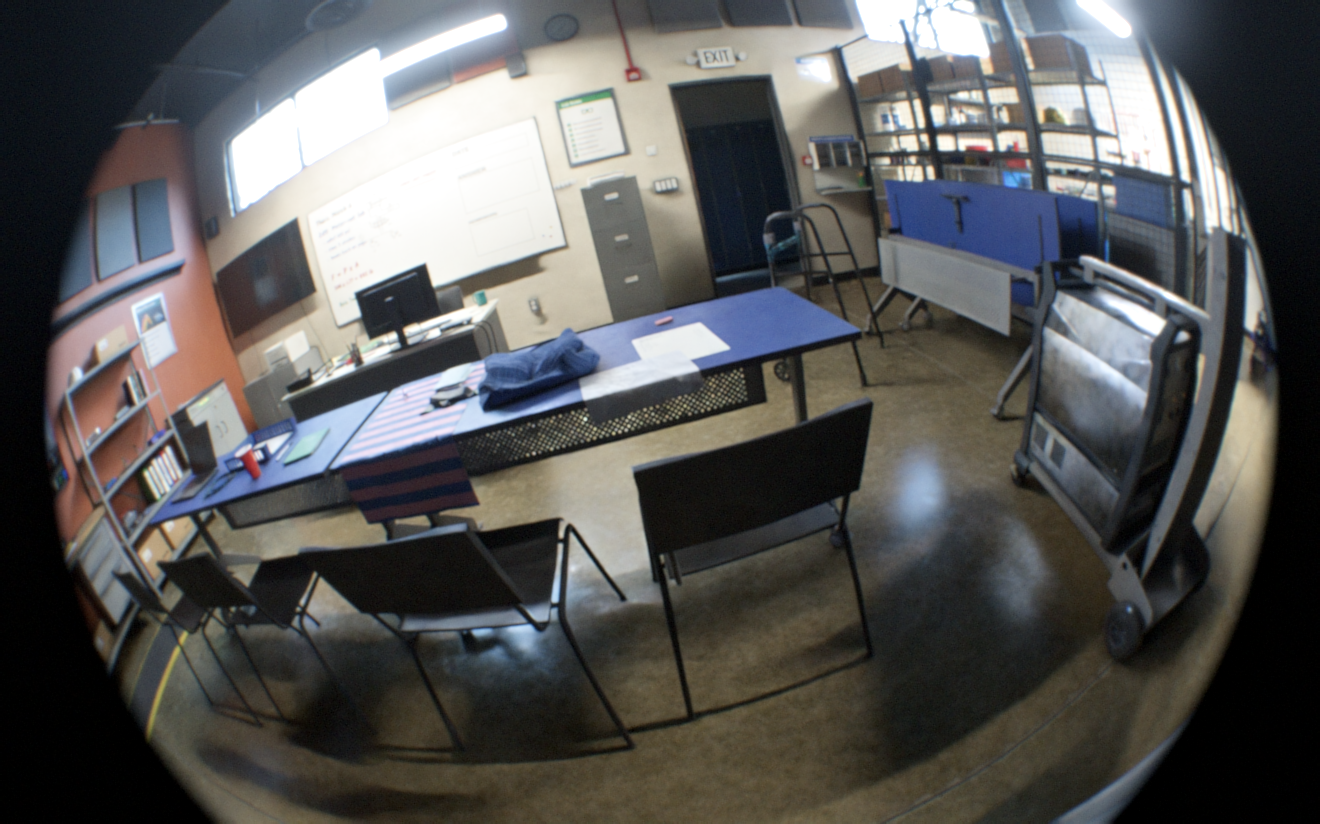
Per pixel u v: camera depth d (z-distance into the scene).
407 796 0.817
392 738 1.015
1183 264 0.972
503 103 3.297
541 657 1.323
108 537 1.113
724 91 4.922
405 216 3.548
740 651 1.223
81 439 1.024
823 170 3.904
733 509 0.819
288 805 0.637
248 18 1.454
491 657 1.339
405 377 2.441
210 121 2.424
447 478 1.172
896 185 2.600
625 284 3.445
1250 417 0.816
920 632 1.087
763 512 0.842
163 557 1.806
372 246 3.592
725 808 0.778
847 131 3.758
